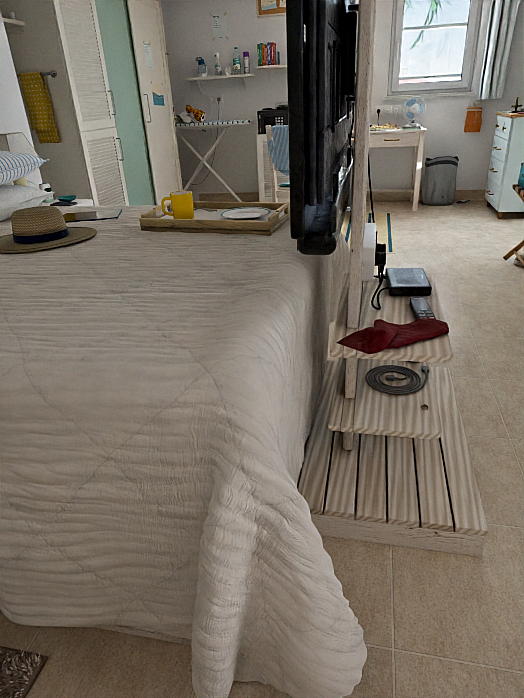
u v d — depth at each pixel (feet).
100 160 12.095
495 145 15.094
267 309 3.443
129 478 2.936
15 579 3.409
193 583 3.253
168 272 4.421
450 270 10.815
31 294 4.123
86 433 2.916
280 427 3.342
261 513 2.734
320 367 5.837
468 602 3.890
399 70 16.026
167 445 2.792
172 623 3.430
